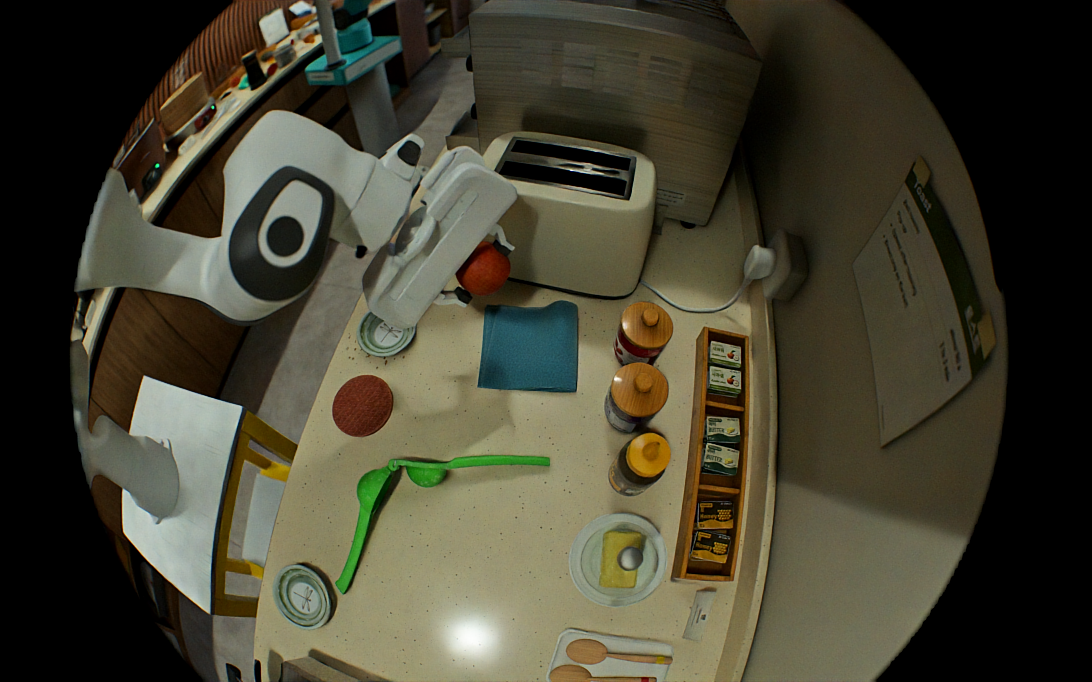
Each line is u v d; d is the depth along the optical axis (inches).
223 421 24.58
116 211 6.63
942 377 8.33
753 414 23.55
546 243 23.70
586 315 26.72
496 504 21.44
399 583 19.29
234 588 45.46
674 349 25.68
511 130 25.68
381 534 20.47
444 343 25.74
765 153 27.49
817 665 9.61
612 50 19.12
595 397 24.23
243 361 63.57
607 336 26.05
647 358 23.11
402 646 17.62
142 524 19.66
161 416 24.34
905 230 10.77
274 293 11.32
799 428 18.57
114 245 7.26
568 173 22.37
